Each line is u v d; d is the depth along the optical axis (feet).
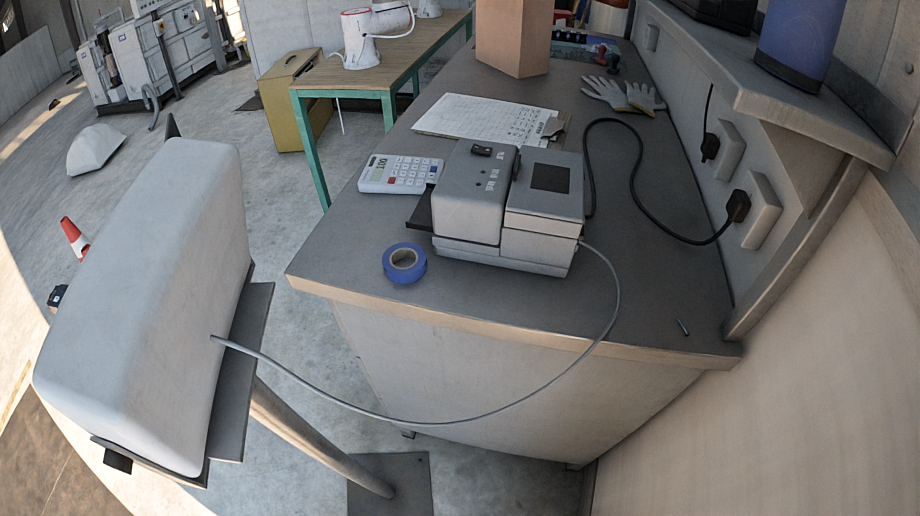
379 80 3.854
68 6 23.316
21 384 3.078
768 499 0.843
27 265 5.198
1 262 5.149
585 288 1.655
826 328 0.870
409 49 4.662
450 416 2.806
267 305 1.165
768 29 0.754
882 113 0.593
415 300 1.614
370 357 2.318
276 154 7.953
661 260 1.768
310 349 4.556
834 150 0.744
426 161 2.272
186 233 0.673
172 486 2.929
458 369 2.100
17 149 12.098
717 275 1.685
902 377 0.452
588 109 2.959
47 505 1.782
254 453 3.474
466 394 2.361
